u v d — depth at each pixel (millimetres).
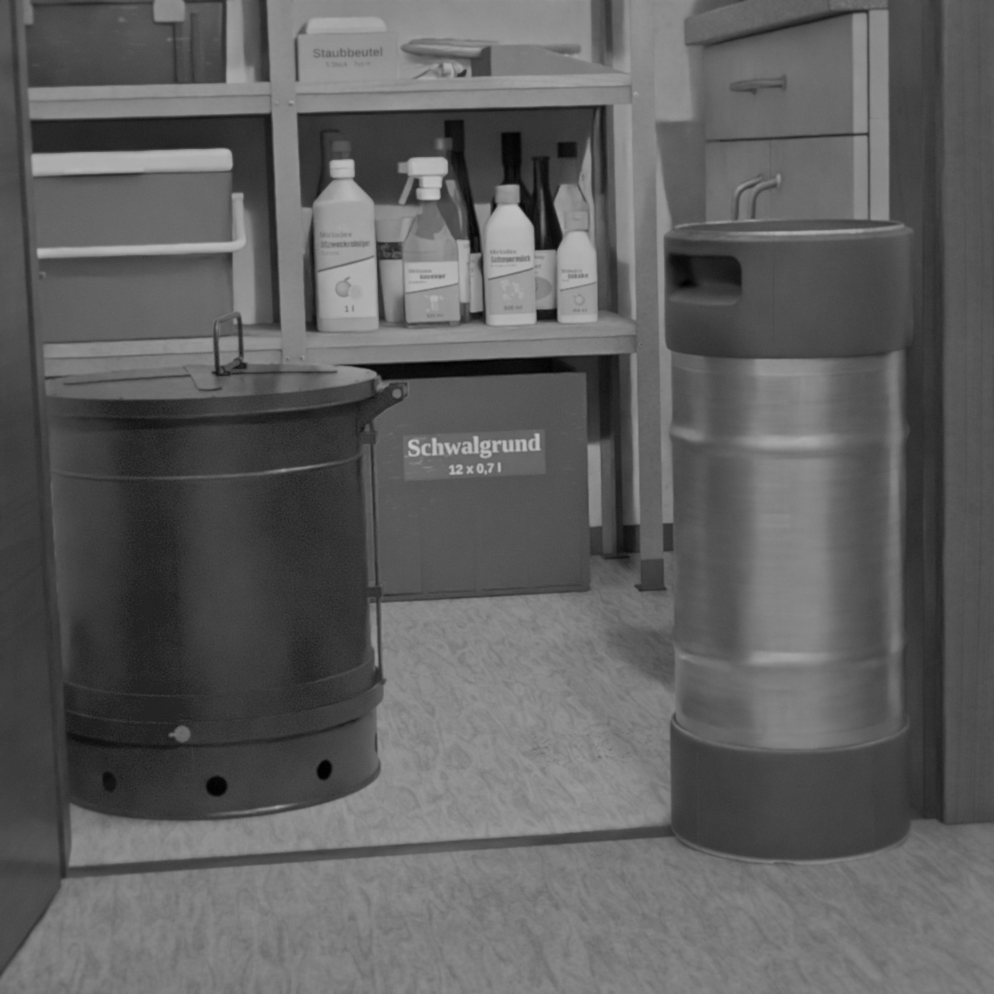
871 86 2728
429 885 2174
